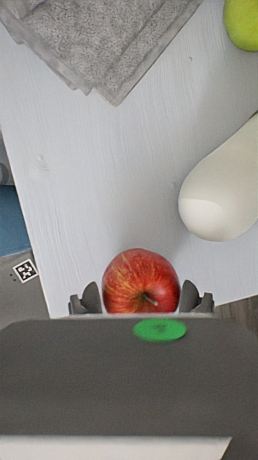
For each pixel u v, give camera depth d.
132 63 0.254
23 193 0.254
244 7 0.228
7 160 0.397
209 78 0.273
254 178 0.213
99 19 0.230
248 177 0.212
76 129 0.256
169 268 0.227
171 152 0.274
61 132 0.253
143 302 0.227
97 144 0.261
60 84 0.249
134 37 0.247
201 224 0.223
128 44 0.246
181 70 0.267
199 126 0.277
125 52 0.251
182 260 0.290
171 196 0.280
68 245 0.266
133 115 0.264
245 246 0.302
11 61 0.239
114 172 0.266
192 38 0.265
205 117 0.277
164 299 0.221
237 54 0.275
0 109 0.242
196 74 0.270
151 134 0.269
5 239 0.338
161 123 0.269
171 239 0.285
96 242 0.271
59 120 0.252
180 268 0.291
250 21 0.232
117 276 0.219
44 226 0.260
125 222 0.274
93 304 0.209
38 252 0.262
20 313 0.838
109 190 0.268
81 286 0.273
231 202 0.208
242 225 0.219
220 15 0.268
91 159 0.261
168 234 0.284
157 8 0.245
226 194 0.207
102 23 0.232
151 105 0.266
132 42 0.251
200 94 0.273
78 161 0.259
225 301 0.305
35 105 0.247
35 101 0.246
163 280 0.216
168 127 0.271
